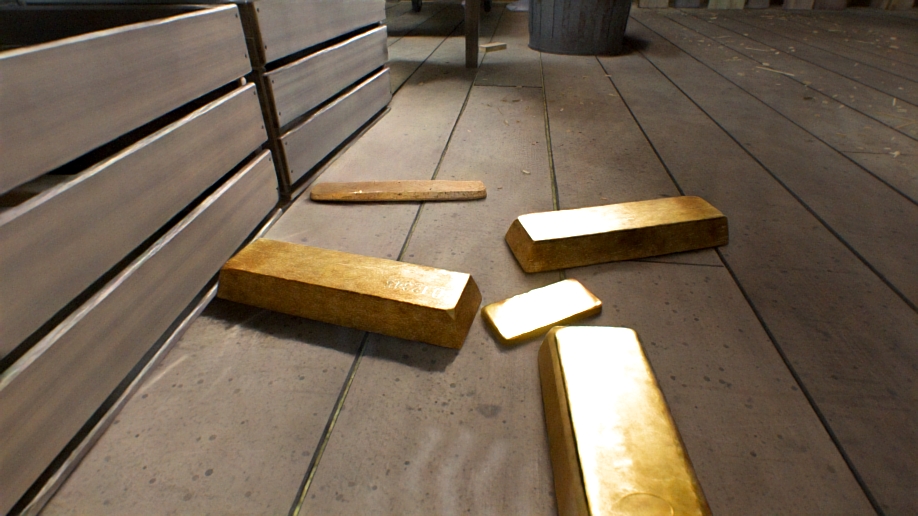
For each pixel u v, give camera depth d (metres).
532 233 0.528
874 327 0.448
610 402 0.321
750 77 1.333
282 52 0.608
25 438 0.285
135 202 0.369
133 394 0.379
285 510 0.304
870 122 0.985
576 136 0.911
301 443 0.345
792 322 0.455
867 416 0.362
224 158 0.491
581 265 0.533
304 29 0.655
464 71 1.402
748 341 0.432
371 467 0.329
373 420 0.362
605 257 0.537
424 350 0.425
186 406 0.374
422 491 0.314
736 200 0.677
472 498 0.310
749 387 0.387
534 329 0.434
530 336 0.435
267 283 0.464
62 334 0.309
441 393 0.384
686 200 0.596
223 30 0.480
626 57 1.578
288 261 0.482
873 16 2.598
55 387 0.305
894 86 1.243
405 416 0.365
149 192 0.384
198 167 0.448
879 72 1.387
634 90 1.207
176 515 0.301
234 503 0.308
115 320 0.353
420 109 1.069
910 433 0.349
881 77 1.332
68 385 0.315
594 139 0.897
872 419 0.360
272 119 0.615
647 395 0.326
